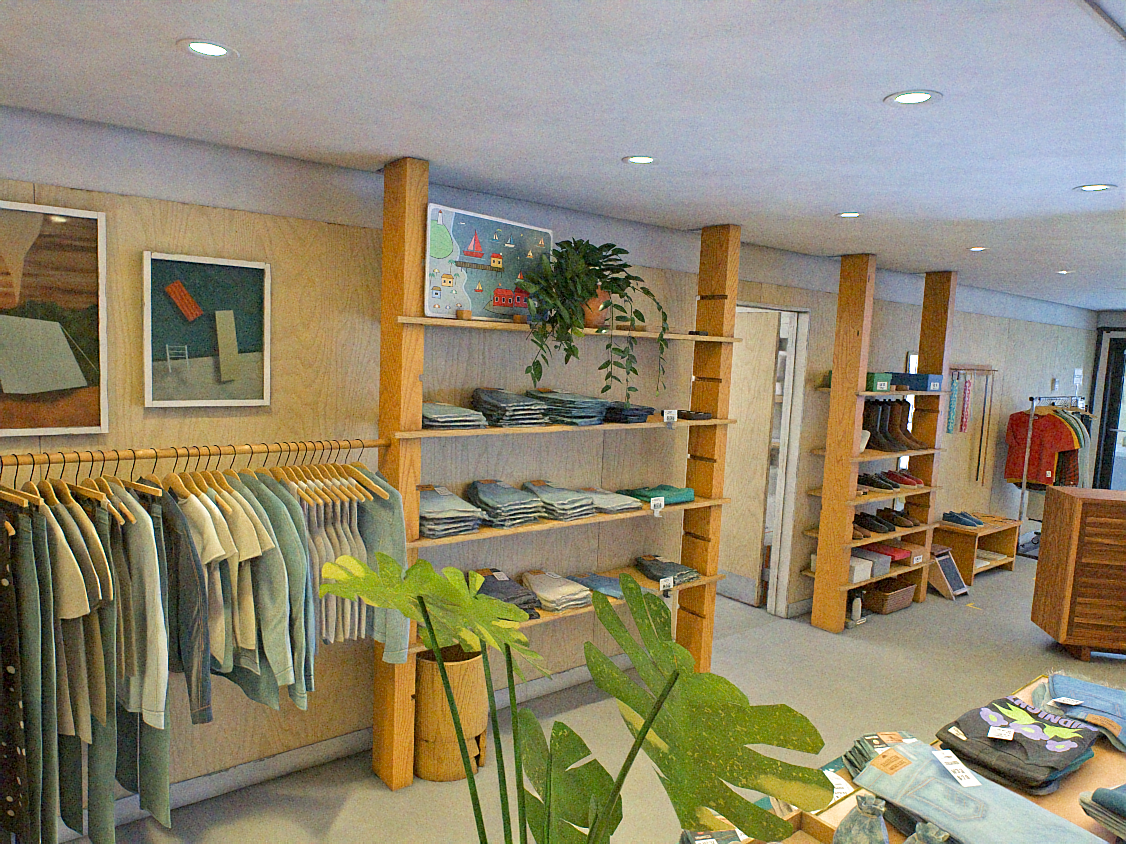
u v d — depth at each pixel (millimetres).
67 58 1852
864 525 5282
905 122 2066
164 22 1611
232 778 2929
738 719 794
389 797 2944
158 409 2637
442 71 1843
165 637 2237
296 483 2626
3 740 2141
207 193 2665
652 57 1693
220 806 2833
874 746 2402
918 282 5791
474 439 3457
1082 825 1727
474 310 3008
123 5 1531
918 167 2540
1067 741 1942
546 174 2919
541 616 3332
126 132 2491
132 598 2316
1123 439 8255
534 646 3814
